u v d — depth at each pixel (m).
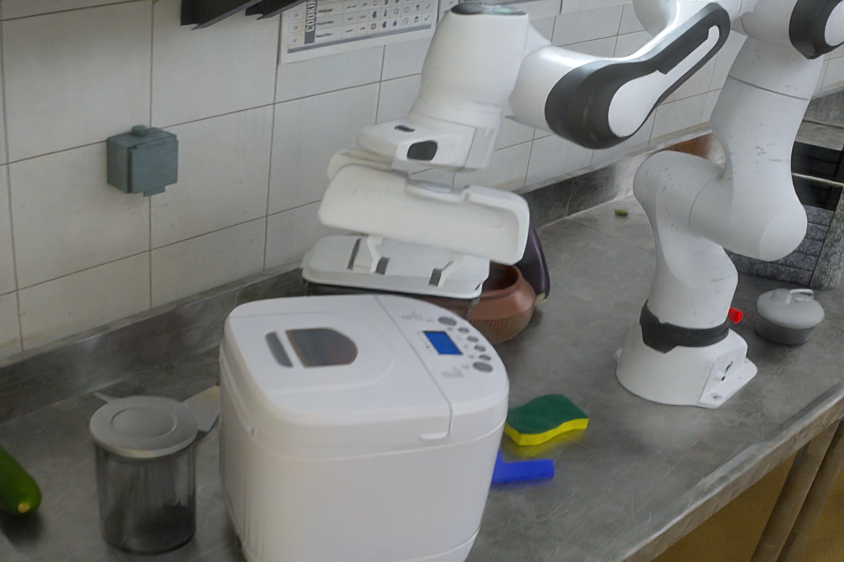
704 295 1.572
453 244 1.160
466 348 1.219
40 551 1.259
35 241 1.421
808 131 2.887
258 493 1.143
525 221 1.141
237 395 1.154
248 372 1.120
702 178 1.519
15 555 1.248
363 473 1.120
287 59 1.568
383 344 1.191
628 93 1.083
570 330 1.833
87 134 1.399
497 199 1.133
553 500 1.435
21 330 1.473
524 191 2.092
